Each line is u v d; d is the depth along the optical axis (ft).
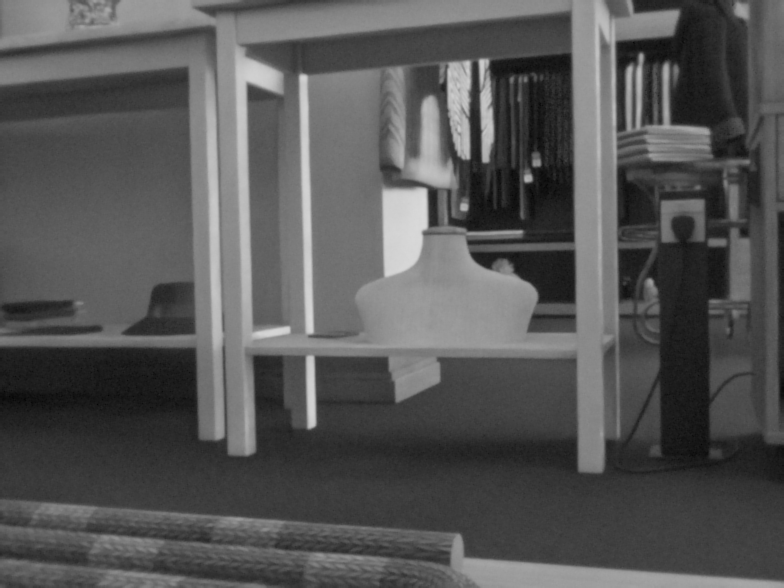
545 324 17.752
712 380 9.300
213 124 6.662
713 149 12.251
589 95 5.320
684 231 5.606
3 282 9.493
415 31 6.704
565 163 19.078
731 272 18.235
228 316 6.089
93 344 6.958
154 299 7.448
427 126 8.200
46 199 9.289
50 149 9.250
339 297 8.363
